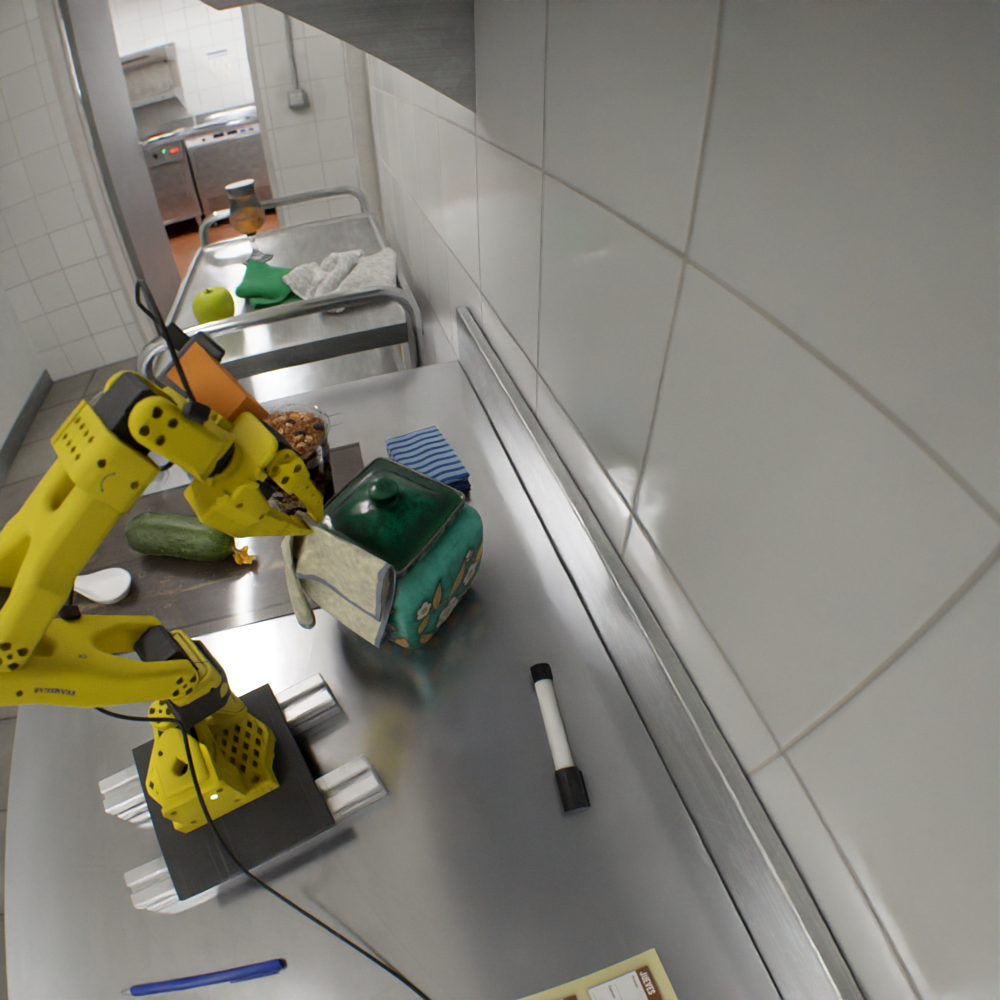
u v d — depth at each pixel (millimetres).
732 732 330
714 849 341
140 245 2448
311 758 403
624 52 248
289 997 267
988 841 140
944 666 164
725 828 319
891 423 171
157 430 216
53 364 2375
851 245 166
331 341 839
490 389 670
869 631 201
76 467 197
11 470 1926
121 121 2206
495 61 419
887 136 134
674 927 311
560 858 352
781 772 280
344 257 943
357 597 381
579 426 472
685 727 354
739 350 246
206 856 308
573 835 364
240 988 266
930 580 167
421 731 424
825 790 241
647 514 387
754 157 195
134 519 520
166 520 519
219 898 313
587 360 421
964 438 143
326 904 321
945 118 112
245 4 387
